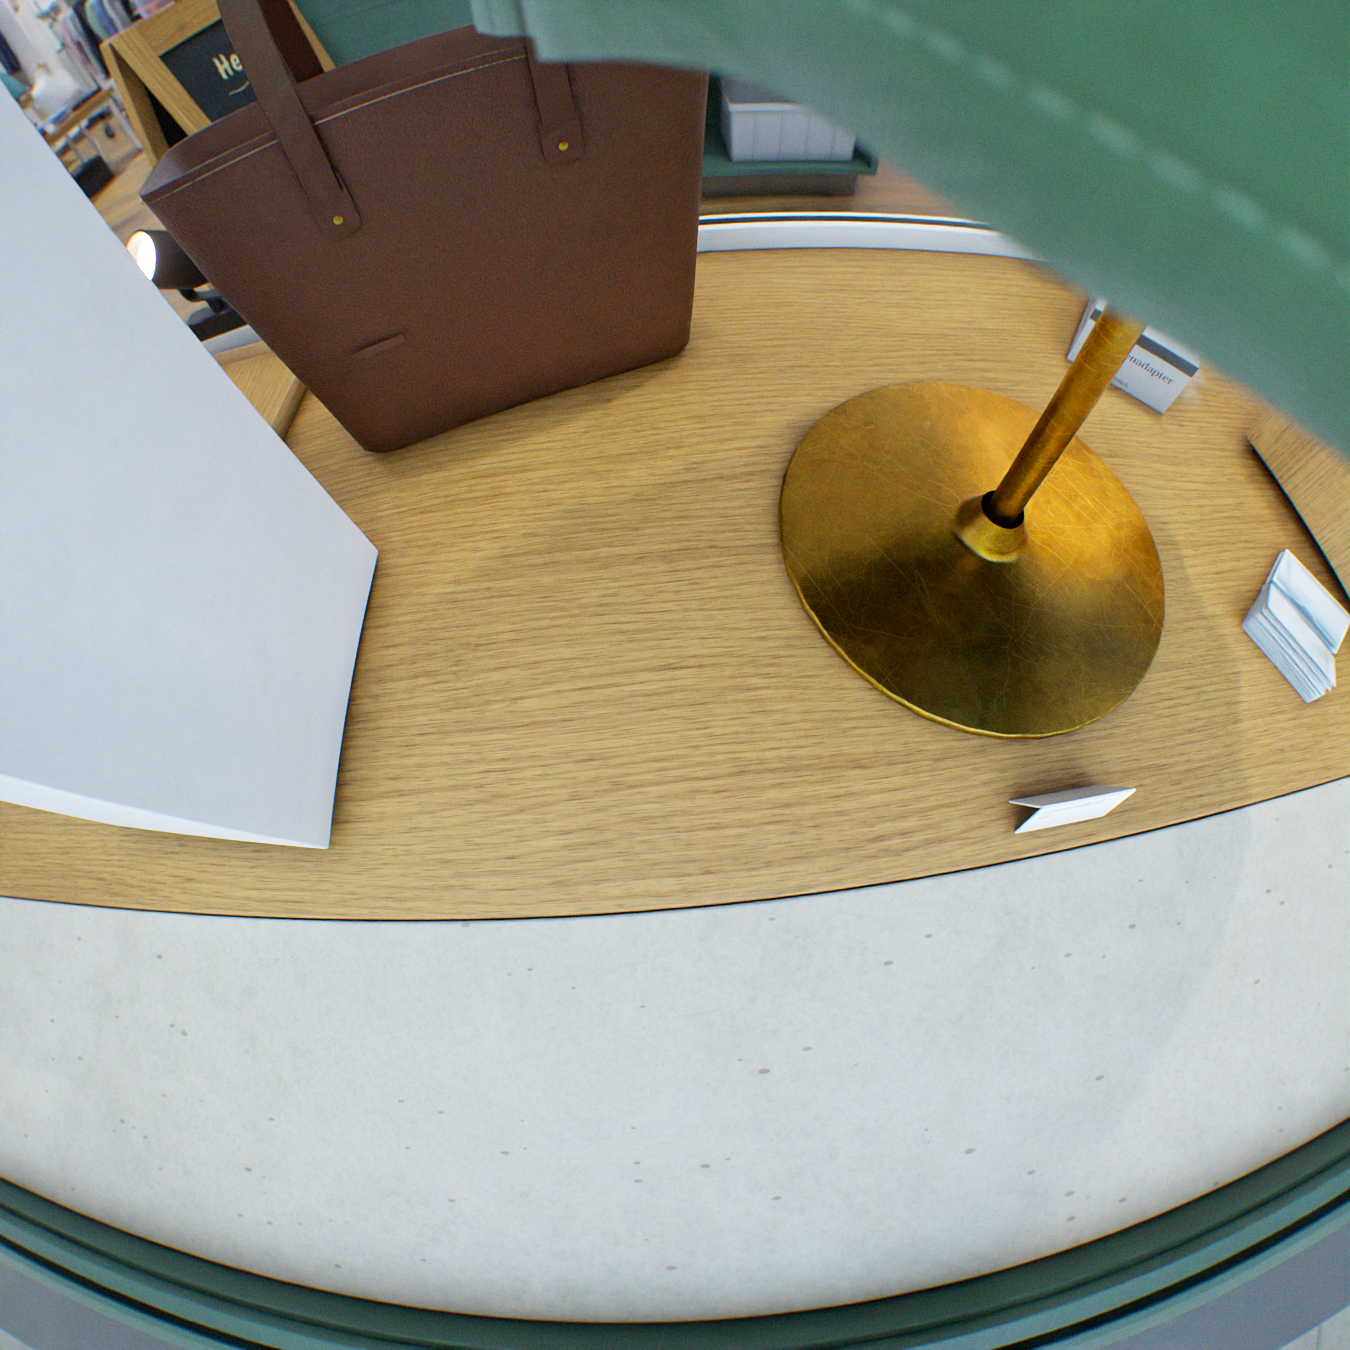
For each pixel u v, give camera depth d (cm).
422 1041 34.3
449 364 42.7
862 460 46.3
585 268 38.9
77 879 37.9
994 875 36.6
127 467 20.5
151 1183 29.5
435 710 41.9
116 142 270.1
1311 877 34.3
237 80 64.0
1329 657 38.6
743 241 57.7
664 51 5.8
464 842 38.7
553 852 38.4
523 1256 29.3
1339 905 33.2
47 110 173.3
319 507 36.7
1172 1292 22.4
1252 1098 29.3
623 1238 29.7
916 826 38.0
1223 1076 30.3
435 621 44.3
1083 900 35.6
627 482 47.7
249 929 36.8
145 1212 28.6
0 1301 23.4
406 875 38.0
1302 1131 27.7
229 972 35.7
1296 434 41.4
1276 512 45.7
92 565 19.1
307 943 36.5
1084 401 28.7
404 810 39.5
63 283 15.0
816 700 41.1
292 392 52.2
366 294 34.0
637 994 35.2
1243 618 41.9
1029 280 57.0
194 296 52.1
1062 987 33.8
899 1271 28.1
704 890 37.3
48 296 14.5
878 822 38.2
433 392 44.7
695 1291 28.3
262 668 31.4
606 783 39.8
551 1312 27.8
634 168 32.5
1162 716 39.5
